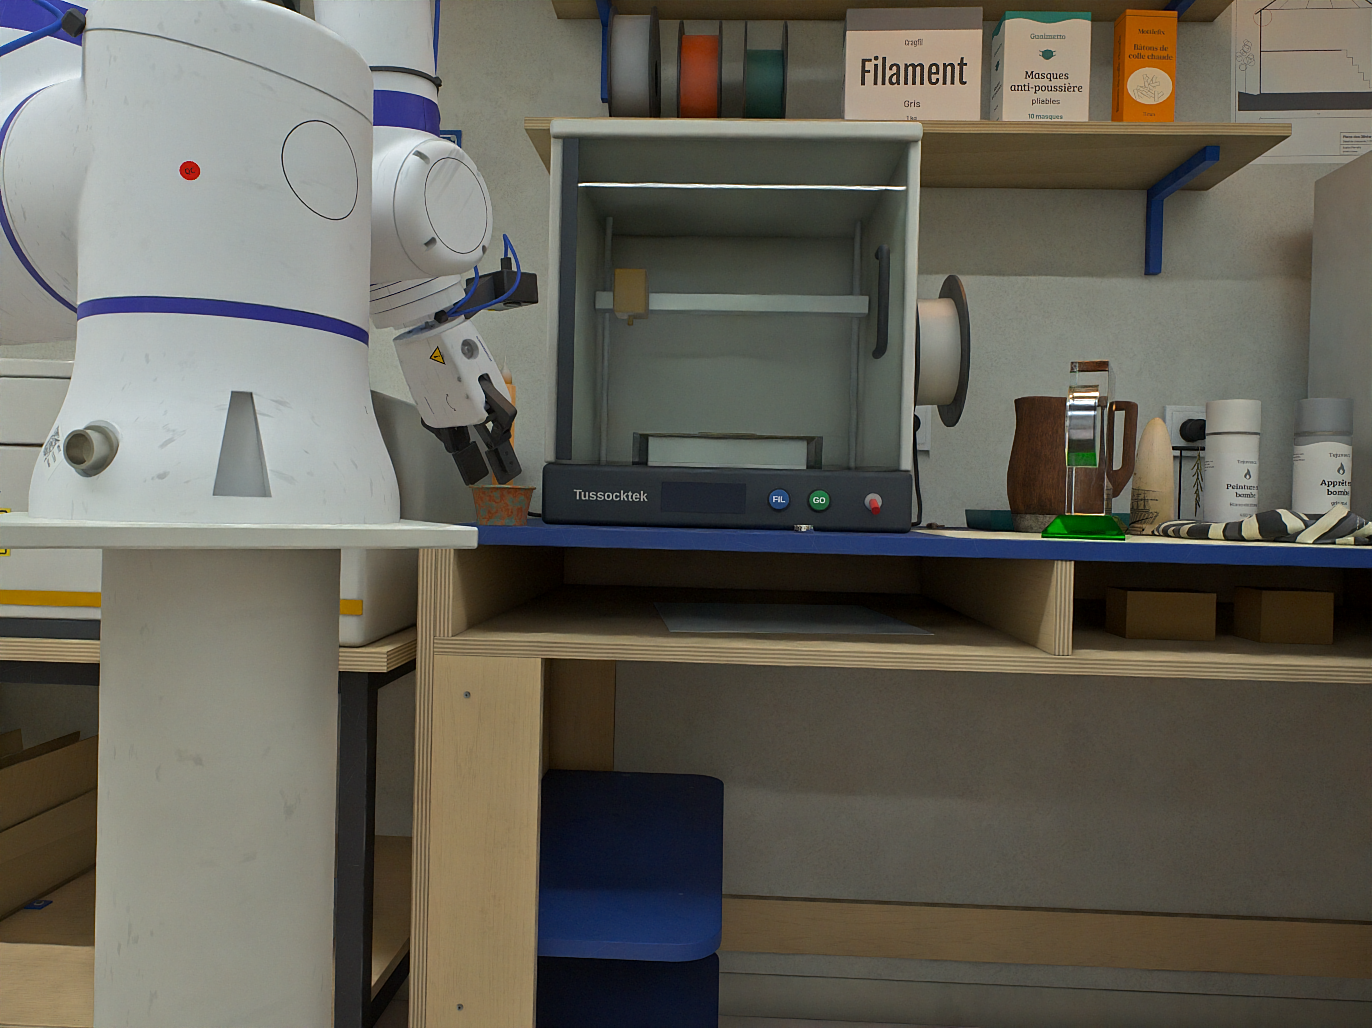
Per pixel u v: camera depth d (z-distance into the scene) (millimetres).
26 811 1321
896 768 1635
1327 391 1460
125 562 525
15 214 558
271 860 543
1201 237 1605
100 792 541
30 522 440
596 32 1643
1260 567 1587
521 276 1017
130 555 523
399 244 713
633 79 1414
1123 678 1618
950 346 1207
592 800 1469
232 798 529
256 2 515
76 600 998
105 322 510
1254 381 1604
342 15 703
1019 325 1619
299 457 518
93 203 516
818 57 1628
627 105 1436
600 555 1632
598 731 1635
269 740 540
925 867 1635
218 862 527
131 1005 524
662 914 1067
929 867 1635
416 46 725
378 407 1017
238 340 512
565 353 1083
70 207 534
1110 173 1531
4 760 1319
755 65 1470
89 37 520
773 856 1645
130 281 505
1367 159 1381
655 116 1492
